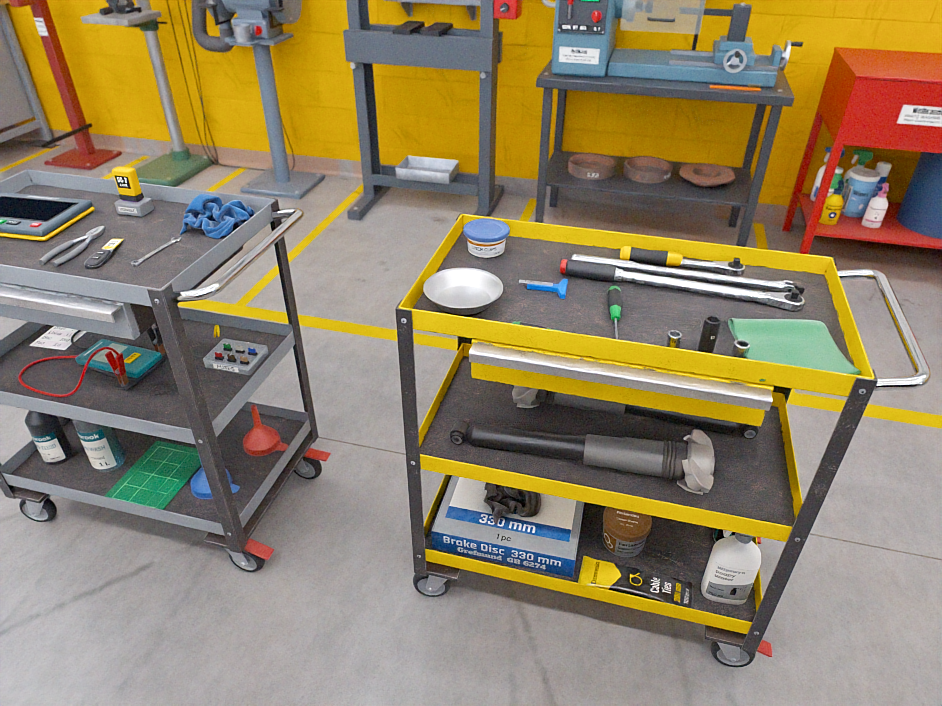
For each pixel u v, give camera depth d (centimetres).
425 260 327.4
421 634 168.1
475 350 120.2
